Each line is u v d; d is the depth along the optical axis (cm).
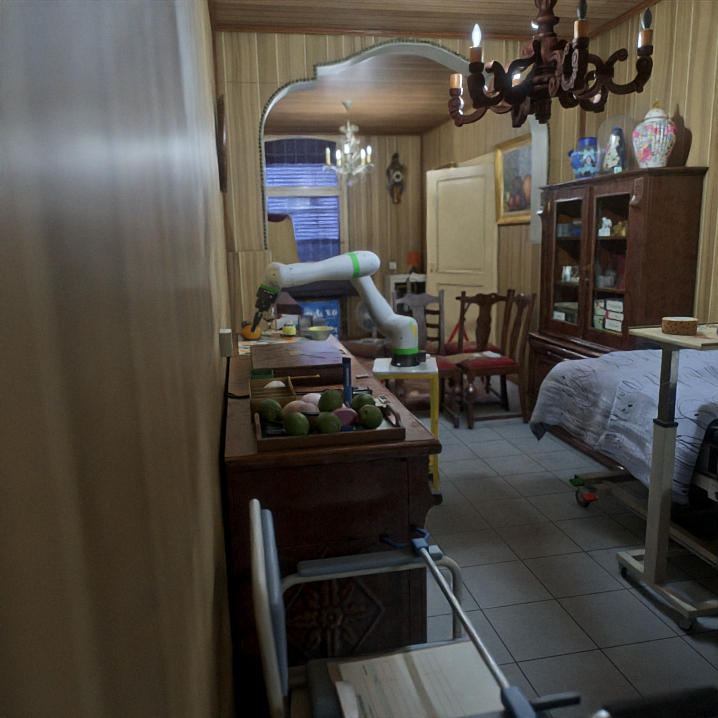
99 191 34.6
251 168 407.6
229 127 400.4
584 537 285.9
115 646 31.6
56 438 24.1
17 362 20.4
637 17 378.3
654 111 335.1
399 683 116.5
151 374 49.5
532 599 238.6
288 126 741.9
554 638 215.4
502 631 219.9
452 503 325.9
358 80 533.5
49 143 25.6
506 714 92.6
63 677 23.1
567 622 224.0
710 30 322.3
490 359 452.1
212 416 131.1
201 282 122.4
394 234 835.2
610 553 271.1
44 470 22.4
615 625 221.6
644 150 337.5
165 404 56.8
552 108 438.1
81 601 26.1
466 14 380.6
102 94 37.1
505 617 227.9
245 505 146.8
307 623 154.8
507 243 580.2
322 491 149.8
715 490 216.4
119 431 35.9
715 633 215.7
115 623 31.9
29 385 21.4
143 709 37.7
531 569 259.9
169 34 85.6
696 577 250.6
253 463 141.8
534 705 91.8
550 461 381.8
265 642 88.5
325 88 558.8
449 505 323.6
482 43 420.6
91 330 30.7
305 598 153.8
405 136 813.8
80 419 27.7
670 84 353.8
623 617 226.0
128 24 49.1
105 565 30.6
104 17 39.3
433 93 590.0
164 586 49.3
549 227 433.8
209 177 199.5
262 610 88.7
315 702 122.2
